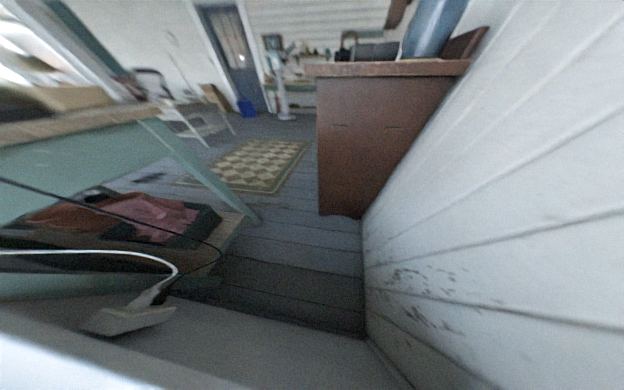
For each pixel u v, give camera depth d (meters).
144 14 2.605
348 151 0.457
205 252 0.578
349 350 0.385
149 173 1.390
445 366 0.202
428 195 0.307
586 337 0.103
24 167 0.202
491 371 0.152
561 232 0.123
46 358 0.137
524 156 0.157
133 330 0.268
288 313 0.557
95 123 0.242
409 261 0.332
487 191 0.189
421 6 0.227
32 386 0.125
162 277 0.399
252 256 0.736
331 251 0.754
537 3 0.172
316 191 1.153
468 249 0.200
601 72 0.117
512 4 0.201
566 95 0.134
